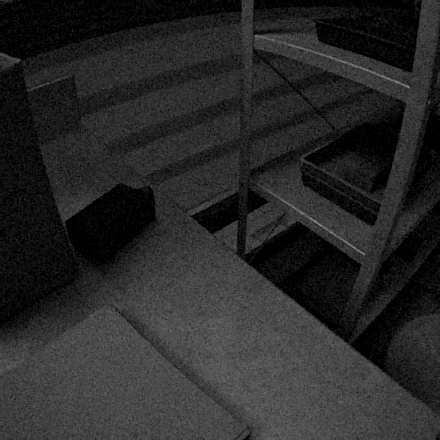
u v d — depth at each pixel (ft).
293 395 0.876
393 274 4.153
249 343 1.007
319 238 4.673
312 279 4.142
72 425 0.741
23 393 0.792
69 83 1.886
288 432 0.795
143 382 0.849
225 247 1.301
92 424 0.749
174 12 2.230
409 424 0.765
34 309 1.082
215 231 3.729
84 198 1.529
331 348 0.980
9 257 0.964
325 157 3.235
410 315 4.428
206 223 3.575
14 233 0.946
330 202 2.986
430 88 1.634
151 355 0.911
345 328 2.992
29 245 1.002
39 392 0.801
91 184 1.606
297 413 0.834
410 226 2.743
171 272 1.216
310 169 2.988
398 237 2.650
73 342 0.930
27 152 0.869
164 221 1.410
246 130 2.976
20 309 1.065
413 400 0.819
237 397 0.879
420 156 3.220
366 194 2.625
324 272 4.216
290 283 4.050
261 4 2.638
